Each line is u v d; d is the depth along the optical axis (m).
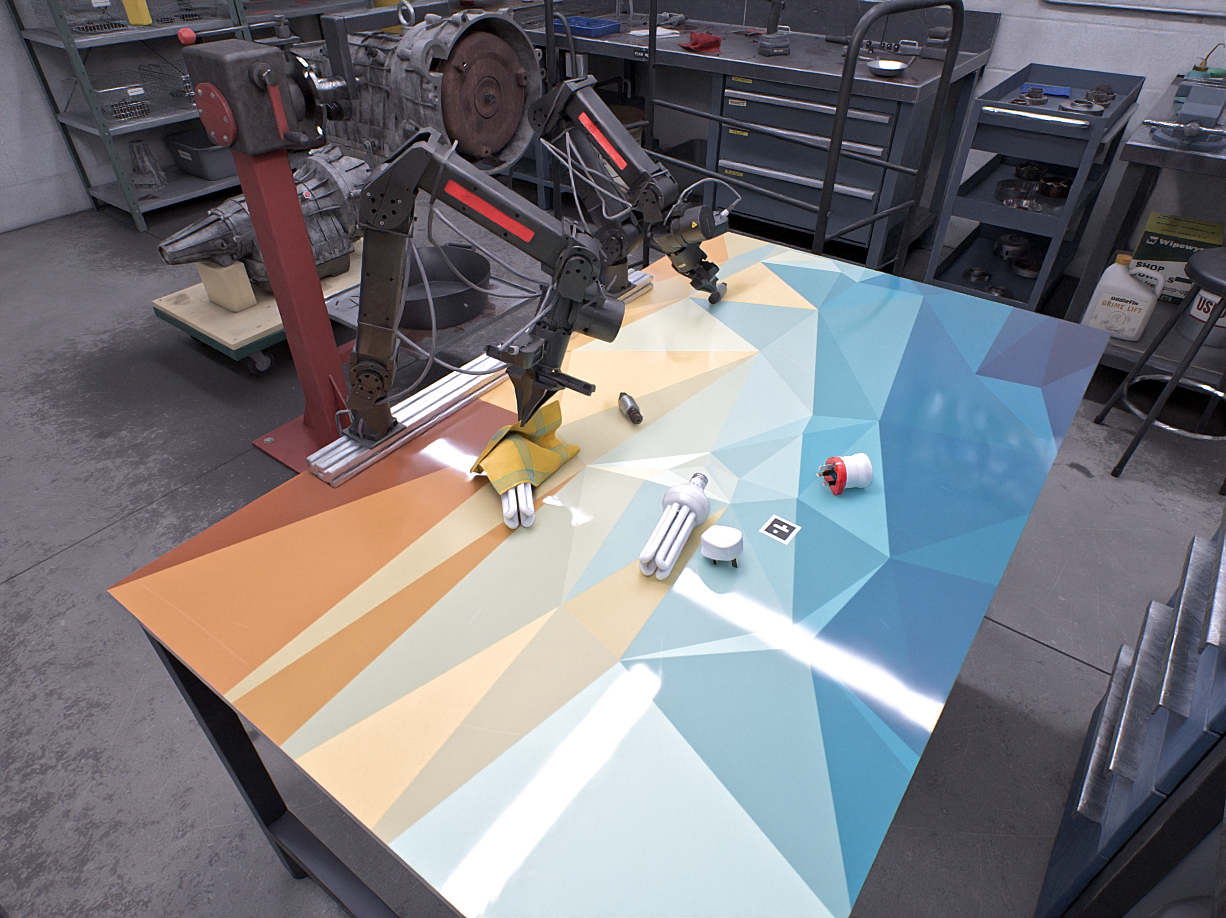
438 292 2.645
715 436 1.217
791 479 1.132
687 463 1.162
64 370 2.884
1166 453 2.496
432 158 0.905
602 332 1.061
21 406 2.694
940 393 1.317
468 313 2.463
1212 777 0.878
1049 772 1.619
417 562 0.996
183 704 1.744
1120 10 2.989
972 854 1.485
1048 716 1.726
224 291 2.789
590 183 1.407
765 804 0.742
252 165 1.879
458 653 0.882
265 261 2.085
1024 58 3.254
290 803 1.562
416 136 0.932
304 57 2.251
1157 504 2.297
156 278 3.521
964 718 1.721
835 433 1.224
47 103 3.891
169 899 1.417
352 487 1.115
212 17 3.953
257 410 2.678
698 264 1.506
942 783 1.599
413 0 5.151
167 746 1.661
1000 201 3.001
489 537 1.034
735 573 0.982
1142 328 2.640
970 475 1.141
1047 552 2.136
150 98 4.010
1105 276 2.629
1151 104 3.074
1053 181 3.110
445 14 2.170
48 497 2.309
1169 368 2.535
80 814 1.543
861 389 1.326
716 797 0.747
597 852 0.705
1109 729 1.277
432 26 1.886
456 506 1.083
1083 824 1.249
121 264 3.642
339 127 2.193
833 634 0.905
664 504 1.026
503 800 0.744
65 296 3.374
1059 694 1.771
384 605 0.939
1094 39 3.081
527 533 1.040
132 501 2.296
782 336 1.474
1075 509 2.279
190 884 1.438
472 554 1.008
